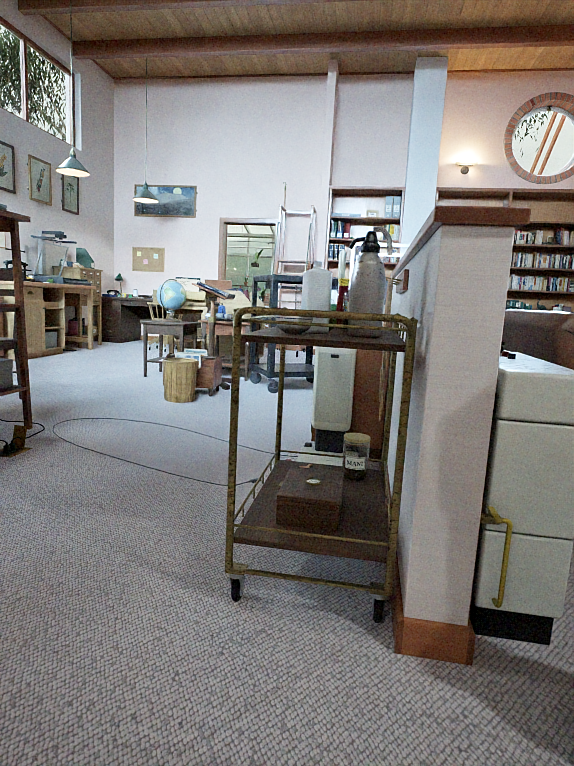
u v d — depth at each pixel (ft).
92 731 3.134
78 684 3.502
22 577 4.757
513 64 23.767
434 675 3.765
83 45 23.649
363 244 4.479
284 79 26.099
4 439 9.013
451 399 3.674
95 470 7.695
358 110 25.713
